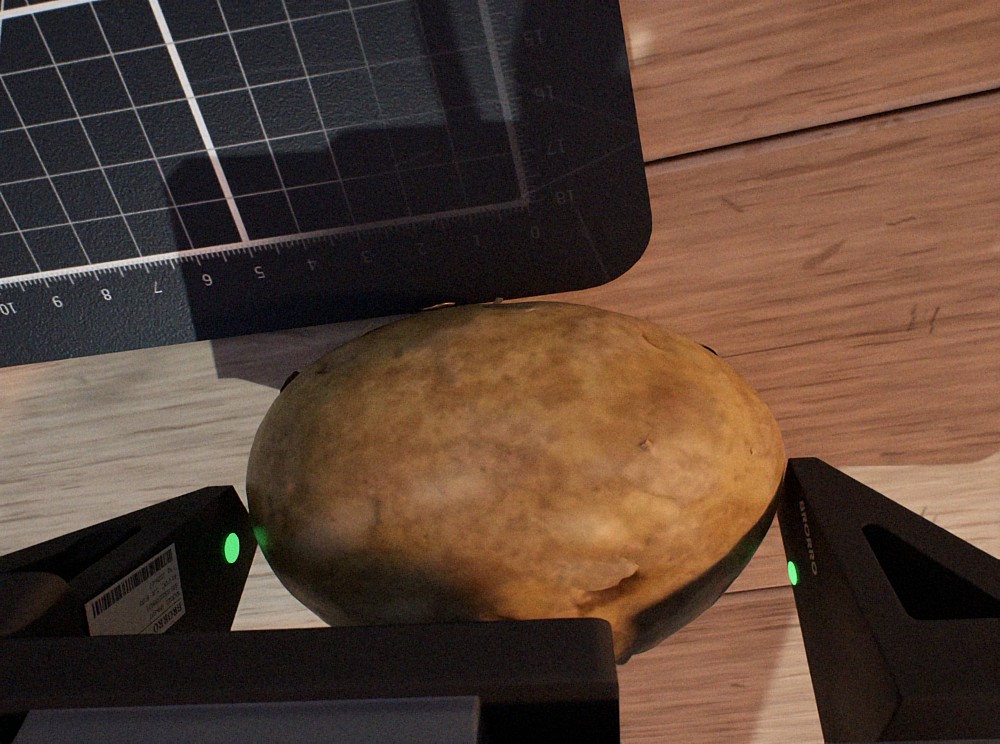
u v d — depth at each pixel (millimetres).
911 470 159
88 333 153
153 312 150
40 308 151
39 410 166
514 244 139
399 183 136
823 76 127
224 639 74
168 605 105
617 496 103
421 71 127
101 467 172
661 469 104
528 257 140
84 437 168
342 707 69
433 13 123
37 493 176
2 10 127
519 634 72
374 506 105
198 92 131
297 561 113
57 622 82
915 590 110
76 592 90
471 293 144
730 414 111
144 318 151
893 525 109
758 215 138
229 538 125
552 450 103
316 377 118
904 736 95
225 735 68
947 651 92
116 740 69
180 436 167
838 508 113
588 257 140
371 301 146
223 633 74
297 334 154
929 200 135
